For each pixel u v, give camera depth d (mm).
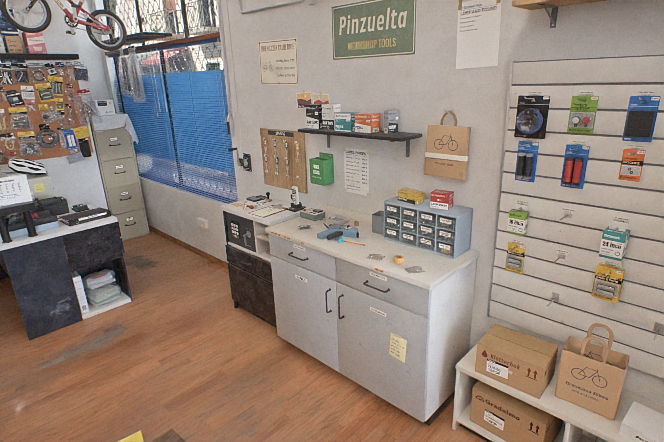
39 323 3220
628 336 1843
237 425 2346
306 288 2619
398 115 2385
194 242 4670
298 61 2851
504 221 2101
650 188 1654
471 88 2076
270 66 3058
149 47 4237
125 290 3741
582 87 1726
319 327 2629
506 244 2124
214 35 3427
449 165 2204
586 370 1776
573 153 1801
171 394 2597
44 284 3192
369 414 2388
